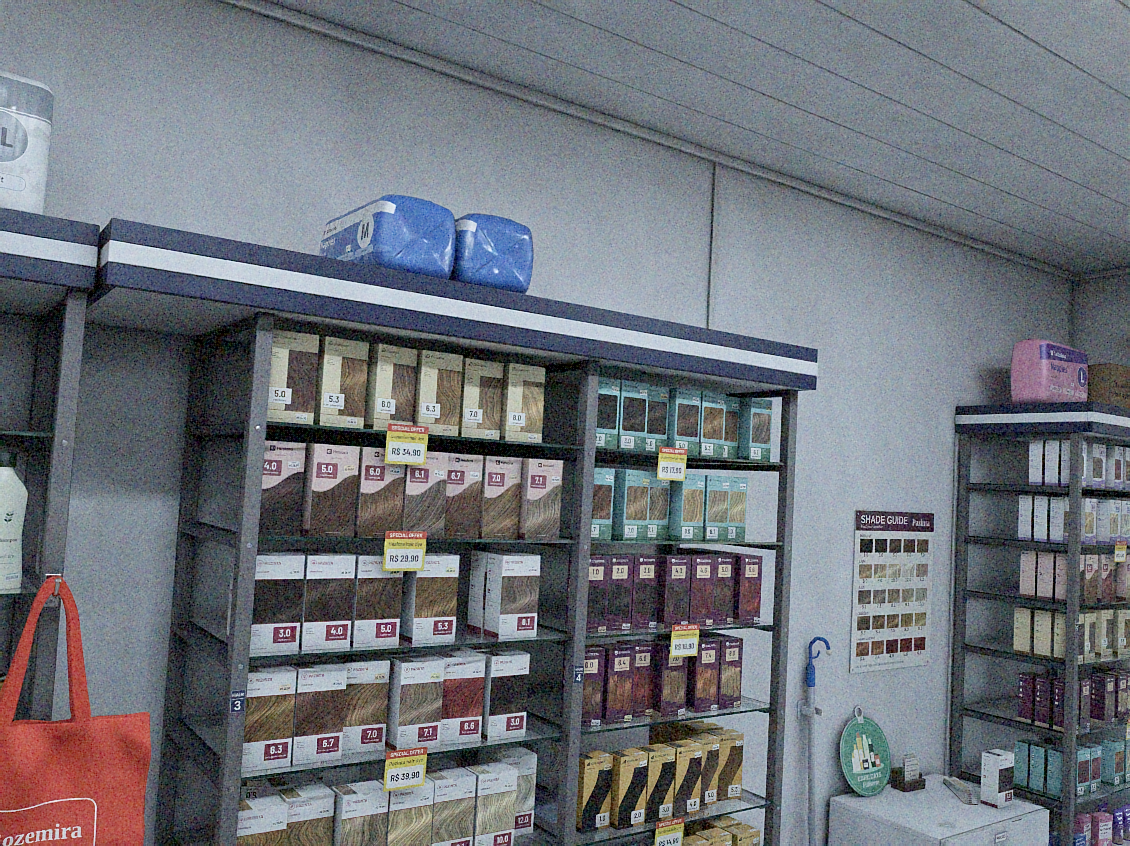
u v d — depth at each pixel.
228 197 2.063
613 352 2.010
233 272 1.553
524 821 2.042
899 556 3.400
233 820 1.585
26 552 1.783
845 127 2.648
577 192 2.610
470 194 2.414
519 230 1.897
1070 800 3.164
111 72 1.931
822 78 2.341
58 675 1.843
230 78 2.071
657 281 2.771
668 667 2.194
